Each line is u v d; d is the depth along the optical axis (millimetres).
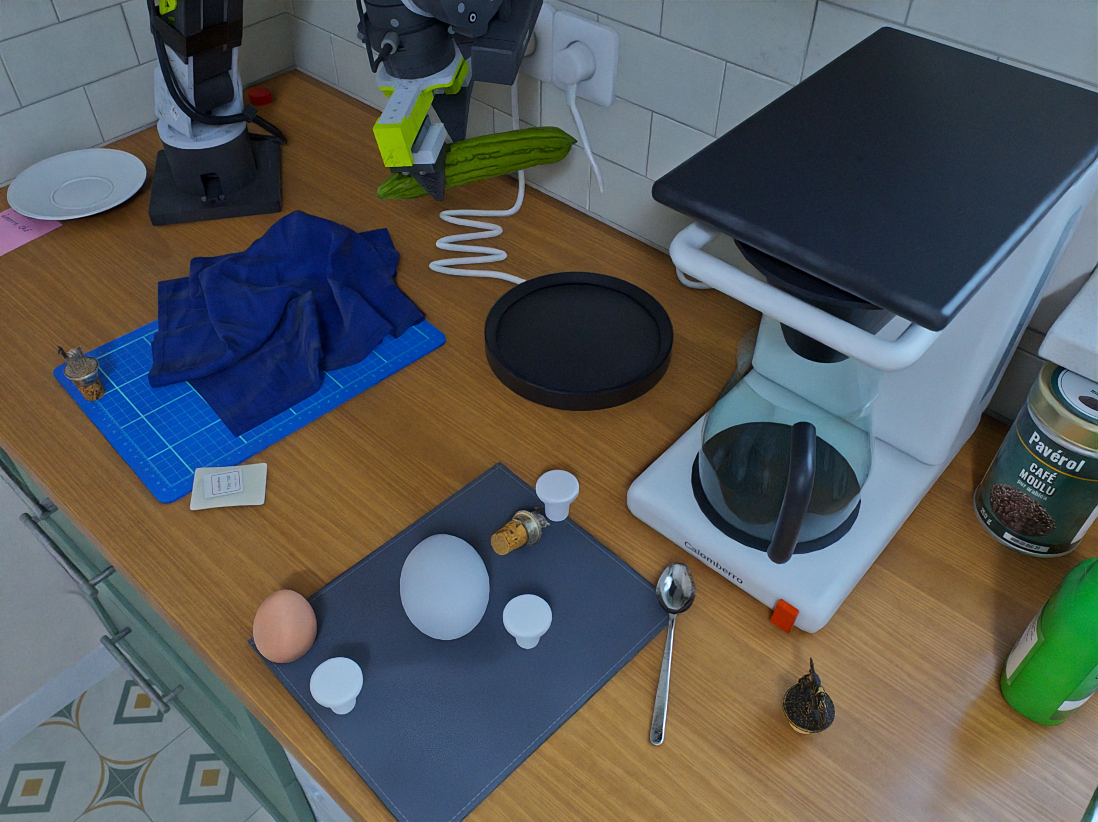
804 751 604
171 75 901
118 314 908
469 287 947
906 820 574
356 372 849
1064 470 653
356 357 859
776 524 600
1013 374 792
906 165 527
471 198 1065
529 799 579
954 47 633
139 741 1522
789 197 504
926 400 690
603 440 798
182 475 759
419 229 1019
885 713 624
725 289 523
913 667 648
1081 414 631
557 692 626
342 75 1231
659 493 710
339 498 748
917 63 615
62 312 909
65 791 1463
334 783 585
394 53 667
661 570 703
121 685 1592
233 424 798
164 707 1165
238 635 658
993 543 726
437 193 746
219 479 749
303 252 921
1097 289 670
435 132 694
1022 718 622
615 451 789
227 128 1005
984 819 575
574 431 805
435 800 574
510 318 888
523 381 817
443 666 639
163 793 1463
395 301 902
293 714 617
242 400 818
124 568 701
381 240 995
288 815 1164
